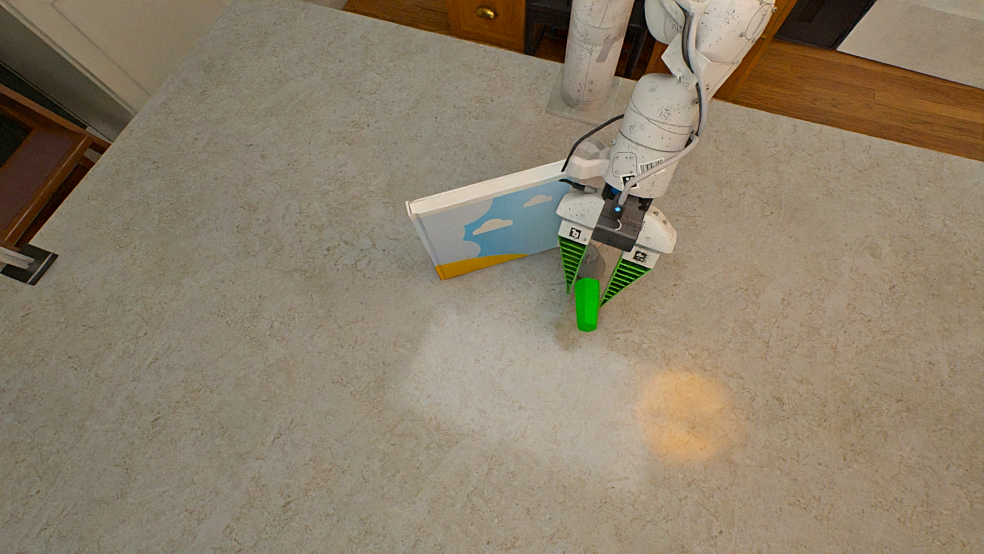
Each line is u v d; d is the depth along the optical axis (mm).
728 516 548
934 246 680
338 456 587
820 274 667
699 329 640
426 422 600
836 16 1675
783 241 690
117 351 650
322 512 562
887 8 1619
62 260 710
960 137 1650
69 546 555
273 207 738
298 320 661
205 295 680
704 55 347
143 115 822
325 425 602
